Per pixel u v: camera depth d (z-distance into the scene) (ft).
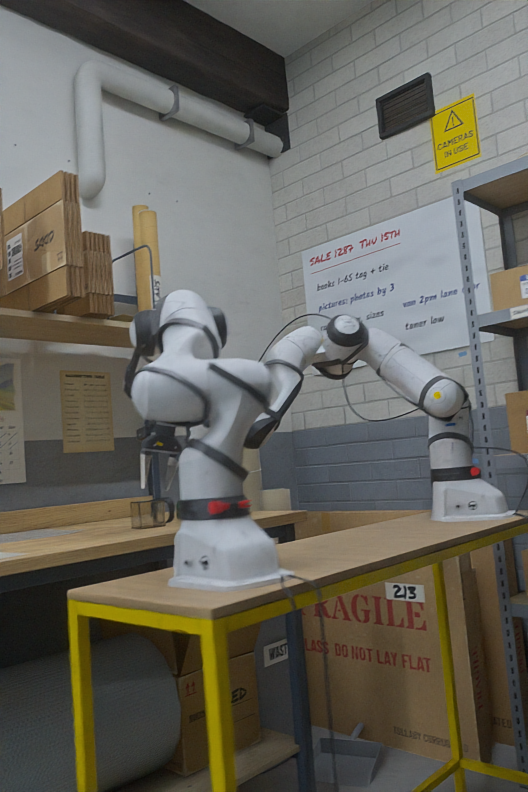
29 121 8.008
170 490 8.806
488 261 8.429
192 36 9.429
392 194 9.436
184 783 6.071
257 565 3.539
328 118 10.261
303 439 10.509
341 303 9.977
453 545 4.707
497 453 8.307
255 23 10.012
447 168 8.838
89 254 6.789
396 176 9.394
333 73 10.208
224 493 3.775
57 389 7.821
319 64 10.403
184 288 9.431
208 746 6.423
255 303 10.445
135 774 5.986
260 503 9.020
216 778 2.979
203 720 6.423
